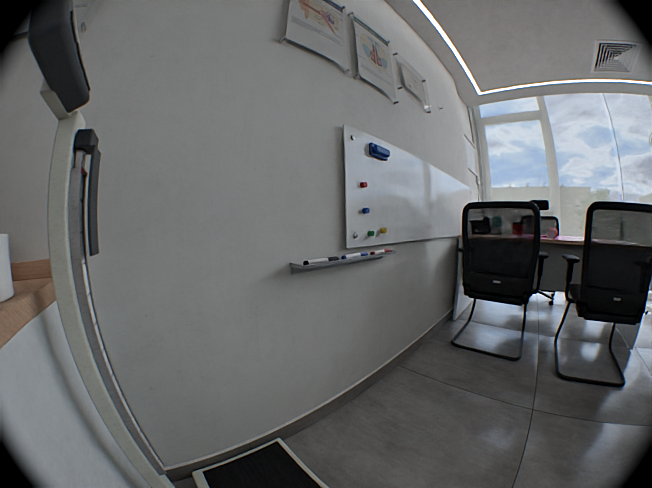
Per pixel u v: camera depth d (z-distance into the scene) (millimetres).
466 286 1317
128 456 208
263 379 641
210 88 474
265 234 631
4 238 99
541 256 1004
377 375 1064
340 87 784
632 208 412
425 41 1413
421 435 668
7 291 99
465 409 755
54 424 97
